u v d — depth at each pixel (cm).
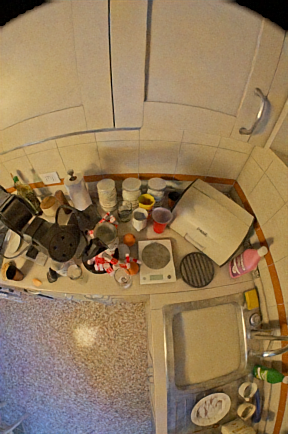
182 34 10.4
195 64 15.6
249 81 15.5
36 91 17.4
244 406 27.3
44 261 67.2
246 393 32.6
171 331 54.2
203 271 68.2
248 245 70.9
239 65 13.4
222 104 22.3
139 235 77.5
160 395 39.0
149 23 8.8
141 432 63.4
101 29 9.1
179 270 68.5
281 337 30.1
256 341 48.1
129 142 61.9
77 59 13.6
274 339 32.9
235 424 22.0
